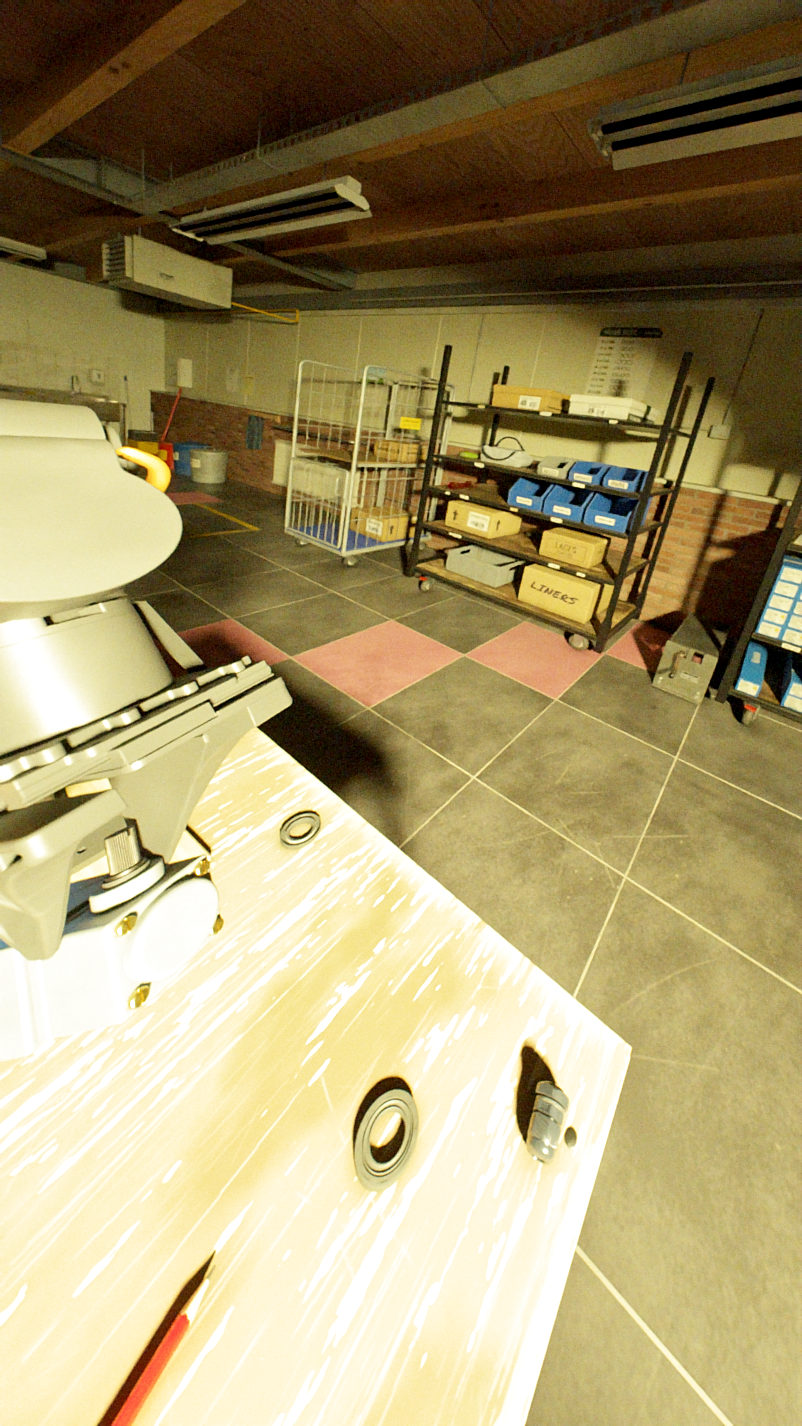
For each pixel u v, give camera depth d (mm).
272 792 485
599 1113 287
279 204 1968
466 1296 221
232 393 5098
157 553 137
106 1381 191
